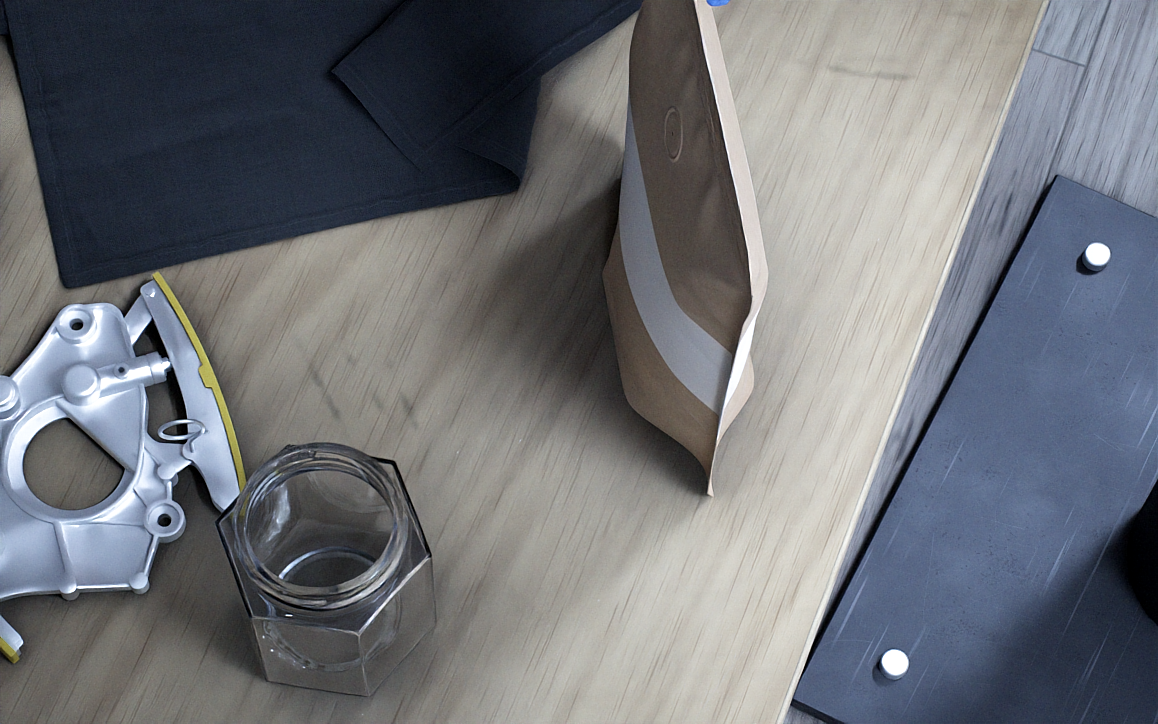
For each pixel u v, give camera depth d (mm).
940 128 1241
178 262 1208
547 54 1240
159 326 1185
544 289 1208
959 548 1948
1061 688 1910
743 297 996
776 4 1264
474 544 1162
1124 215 2050
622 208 1124
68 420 1180
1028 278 2029
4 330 1196
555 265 1212
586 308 1204
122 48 1245
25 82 1239
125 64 1243
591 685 1139
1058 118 2096
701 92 1018
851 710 1902
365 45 1238
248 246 1211
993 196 2070
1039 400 1992
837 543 1165
